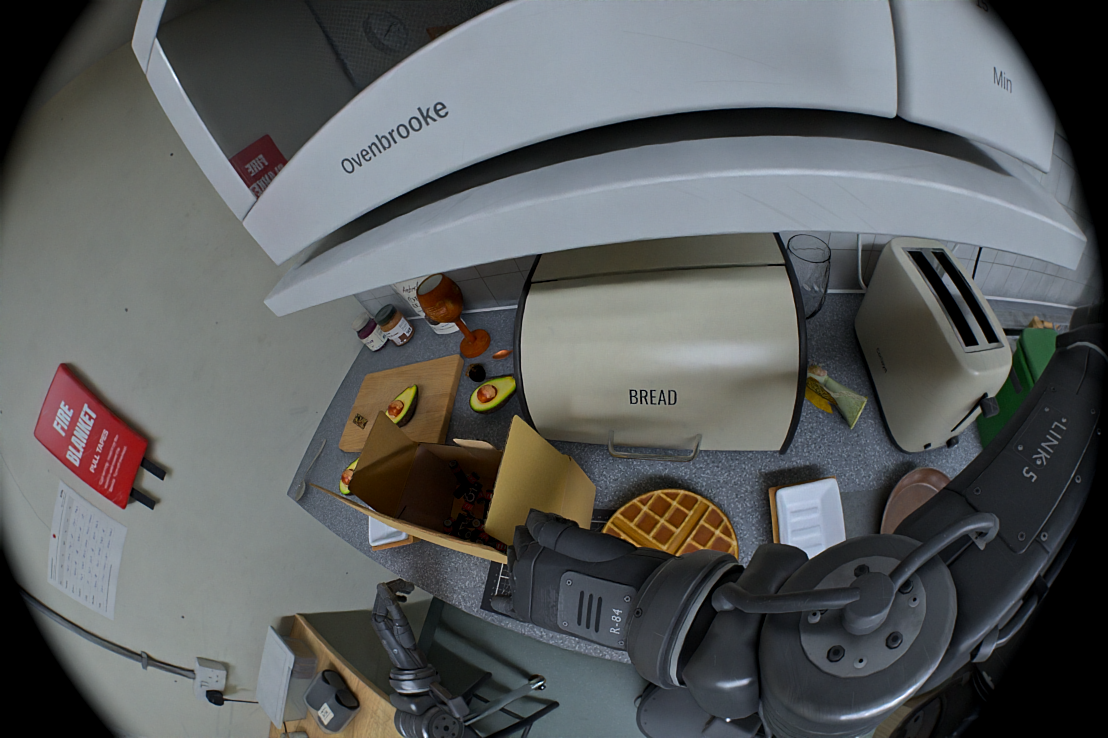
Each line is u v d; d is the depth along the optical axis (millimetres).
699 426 375
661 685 76
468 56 72
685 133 97
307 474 692
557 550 148
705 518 325
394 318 813
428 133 97
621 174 89
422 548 469
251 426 615
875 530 226
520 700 803
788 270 319
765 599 61
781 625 55
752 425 342
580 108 80
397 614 285
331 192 127
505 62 72
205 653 281
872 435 297
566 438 490
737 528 328
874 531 226
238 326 592
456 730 208
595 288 431
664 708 518
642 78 68
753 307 326
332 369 857
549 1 54
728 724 67
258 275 636
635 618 97
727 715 55
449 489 488
